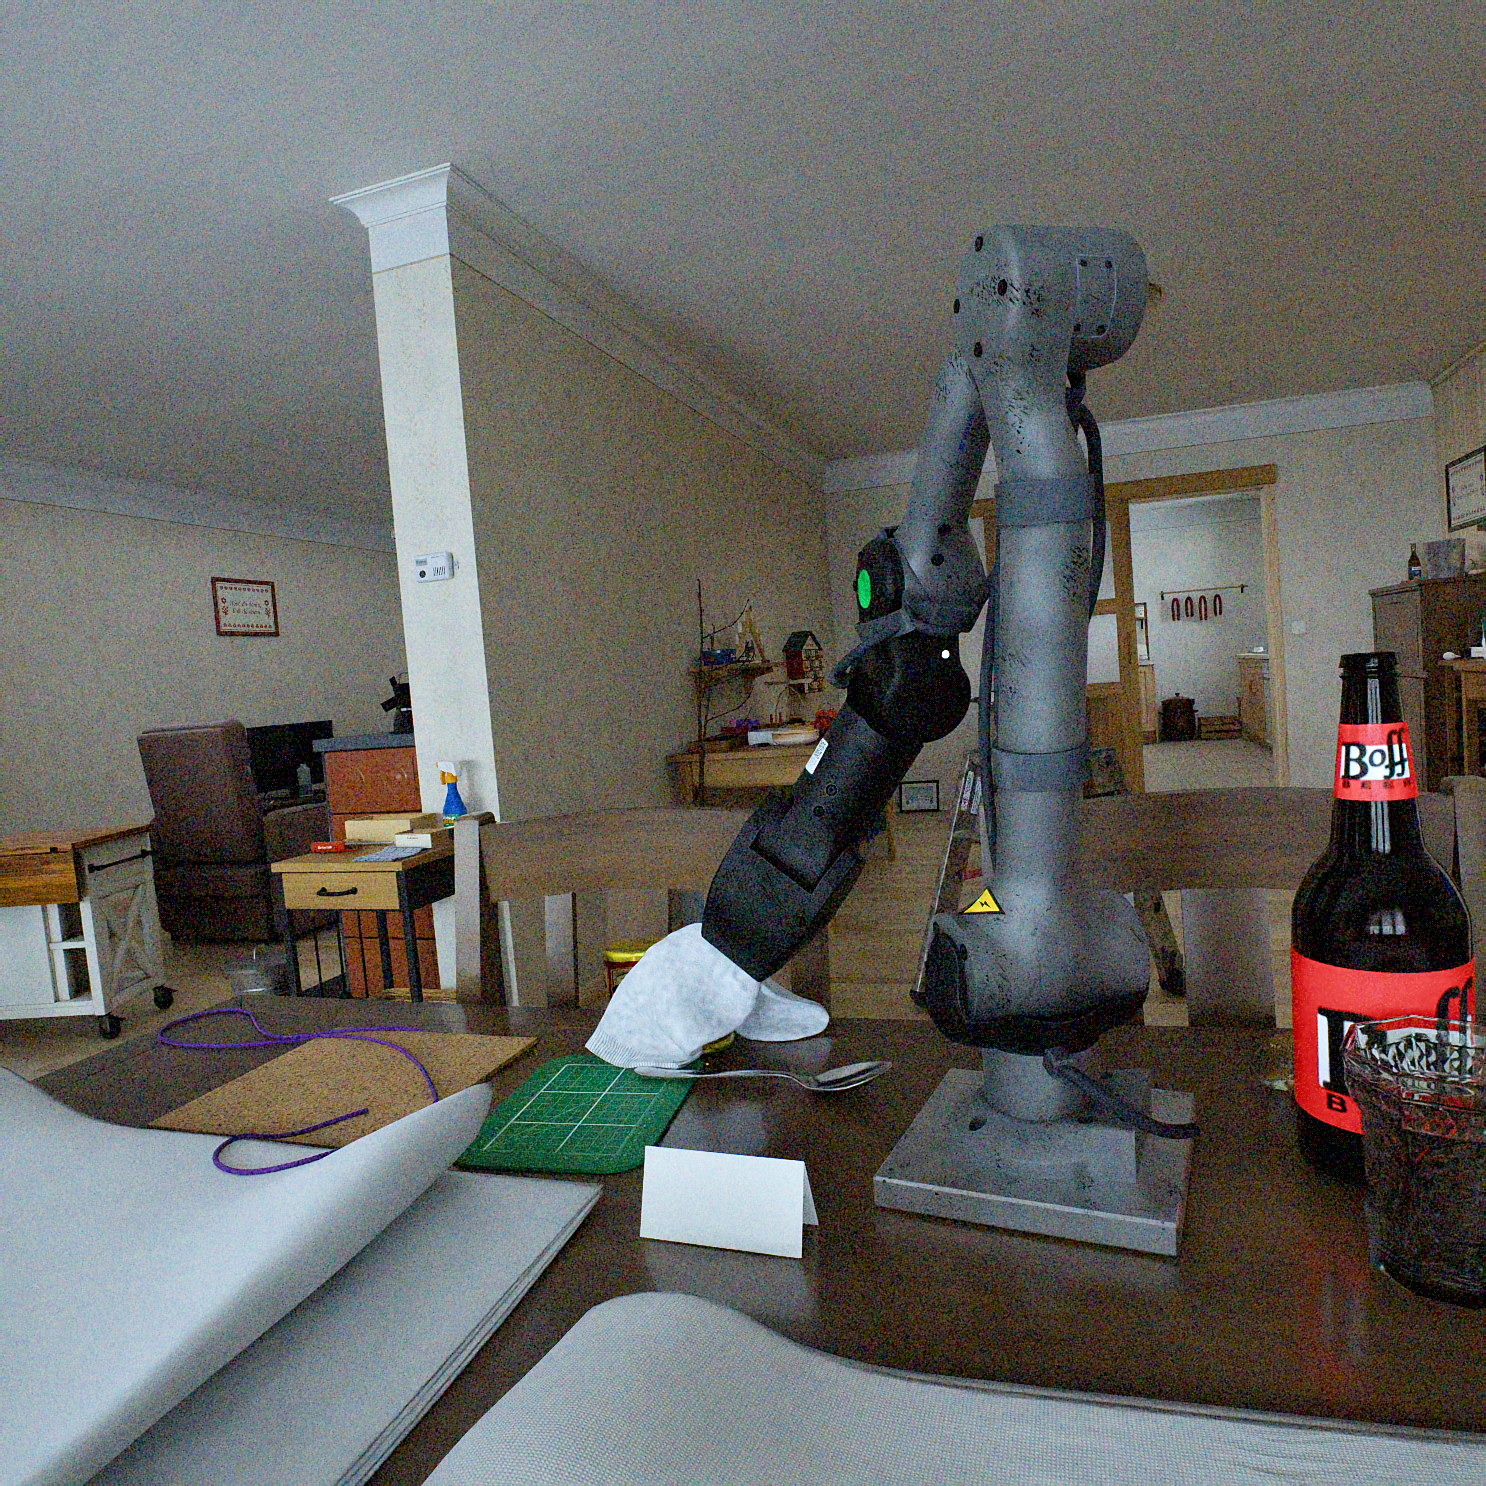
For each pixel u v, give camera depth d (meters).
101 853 3.331
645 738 3.915
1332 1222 0.477
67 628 5.439
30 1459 0.310
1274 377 5.597
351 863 2.538
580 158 2.727
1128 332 0.465
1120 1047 0.720
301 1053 0.831
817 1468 0.333
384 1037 0.857
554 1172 0.600
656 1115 0.664
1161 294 4.080
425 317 2.833
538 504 3.210
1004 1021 0.519
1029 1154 0.517
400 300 2.854
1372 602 6.058
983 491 6.800
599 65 2.312
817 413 5.700
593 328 3.668
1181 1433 0.345
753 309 3.992
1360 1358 0.382
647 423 4.111
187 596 6.234
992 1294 0.448
